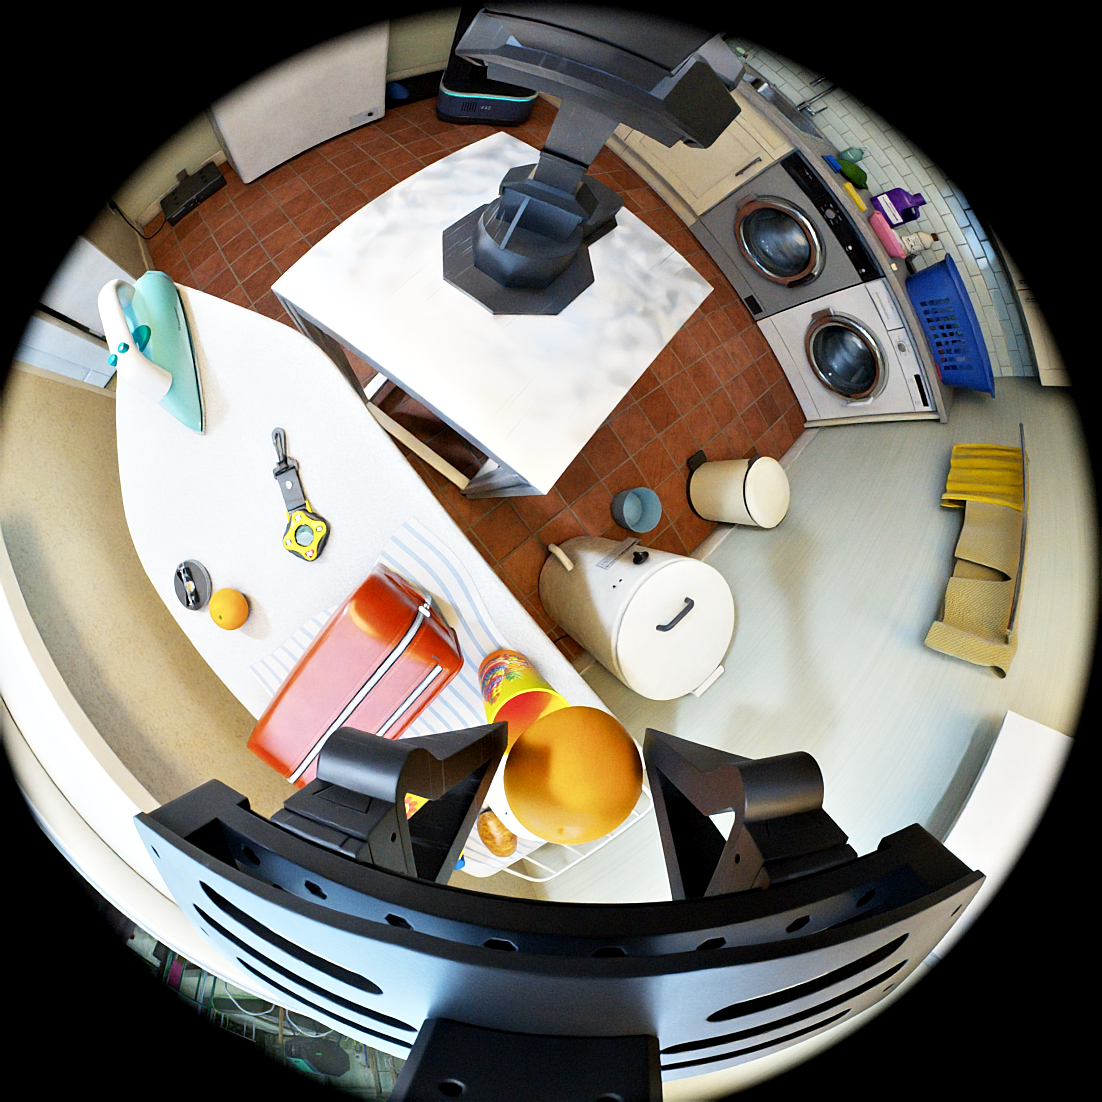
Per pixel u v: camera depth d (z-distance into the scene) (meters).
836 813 0.449
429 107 0.859
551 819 0.102
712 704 0.908
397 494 0.409
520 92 0.759
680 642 0.838
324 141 0.774
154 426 0.294
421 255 0.379
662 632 0.820
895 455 1.023
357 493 0.396
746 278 1.328
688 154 0.899
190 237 0.705
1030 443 0.408
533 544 1.376
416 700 0.336
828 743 0.582
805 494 1.317
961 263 0.456
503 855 0.459
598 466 1.399
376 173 0.926
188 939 0.123
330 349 0.583
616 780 0.104
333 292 0.357
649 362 0.485
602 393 0.474
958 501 0.613
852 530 0.979
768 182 0.782
